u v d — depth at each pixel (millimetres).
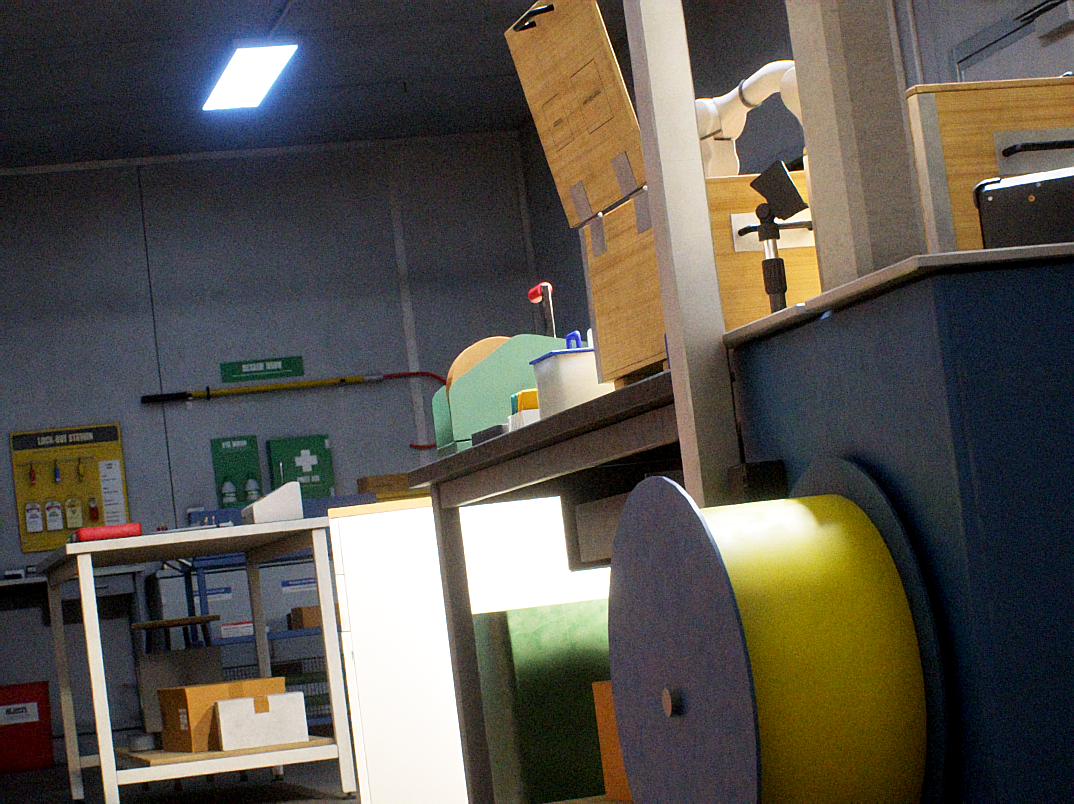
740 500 2565
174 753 7862
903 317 2240
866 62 2411
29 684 12019
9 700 11986
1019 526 2163
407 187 13201
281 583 12264
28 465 12542
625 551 2463
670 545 2325
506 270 13284
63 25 9954
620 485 4472
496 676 4524
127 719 12537
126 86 11198
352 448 12975
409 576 5600
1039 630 2157
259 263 12962
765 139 9906
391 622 5595
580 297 12570
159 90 11367
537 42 3488
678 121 2661
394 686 5584
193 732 7789
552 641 4518
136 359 12751
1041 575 2163
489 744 4648
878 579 2253
